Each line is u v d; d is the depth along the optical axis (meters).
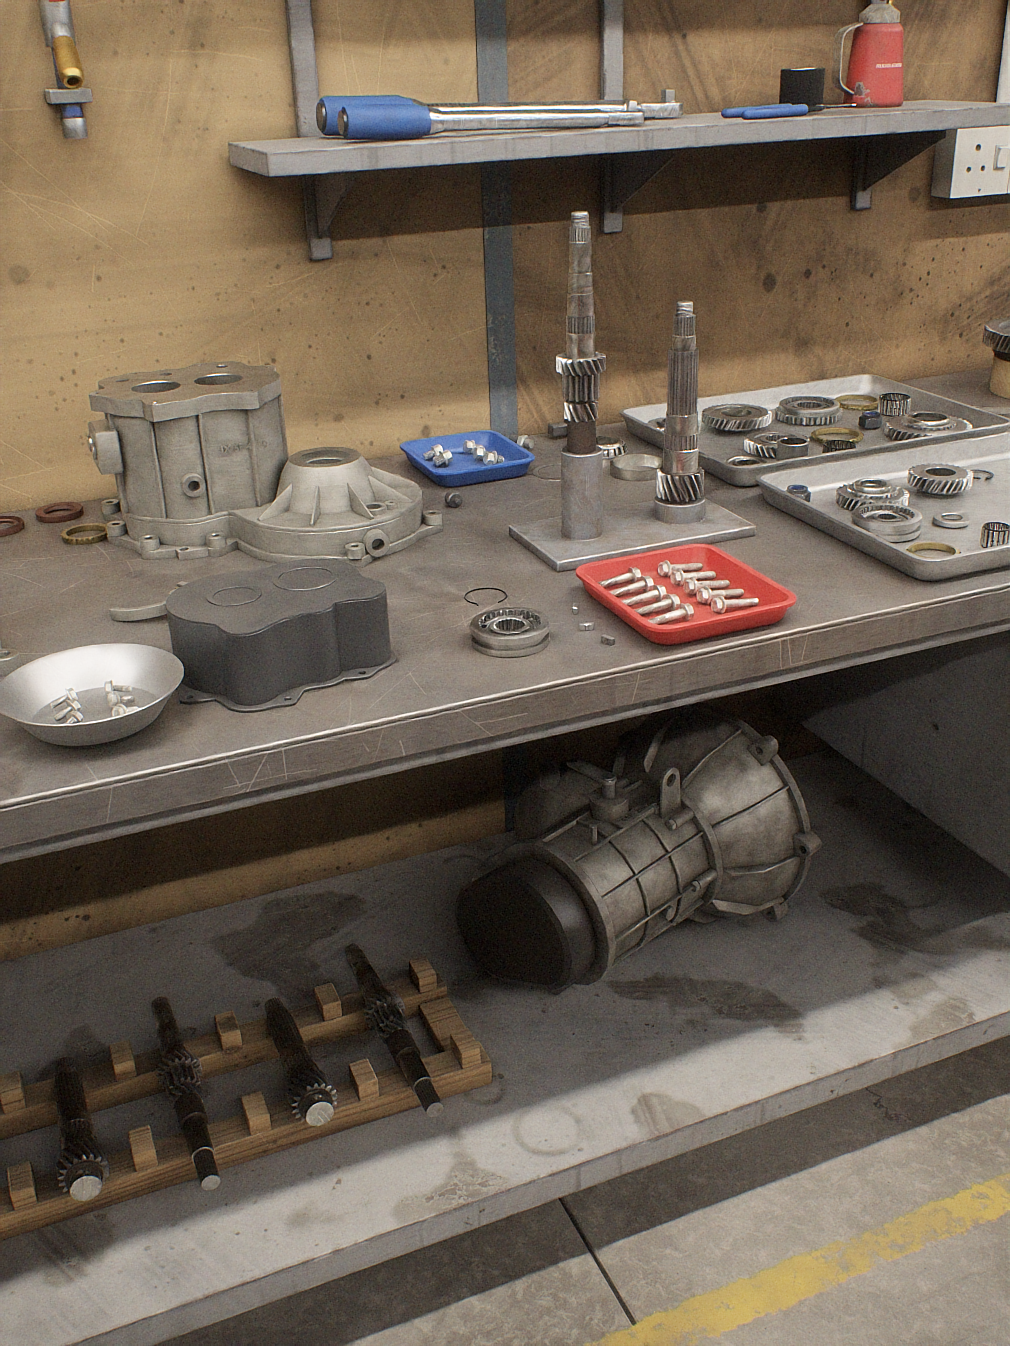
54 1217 1.407
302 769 1.081
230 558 1.441
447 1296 1.525
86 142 1.490
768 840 1.668
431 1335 1.480
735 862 1.675
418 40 1.586
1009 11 1.866
